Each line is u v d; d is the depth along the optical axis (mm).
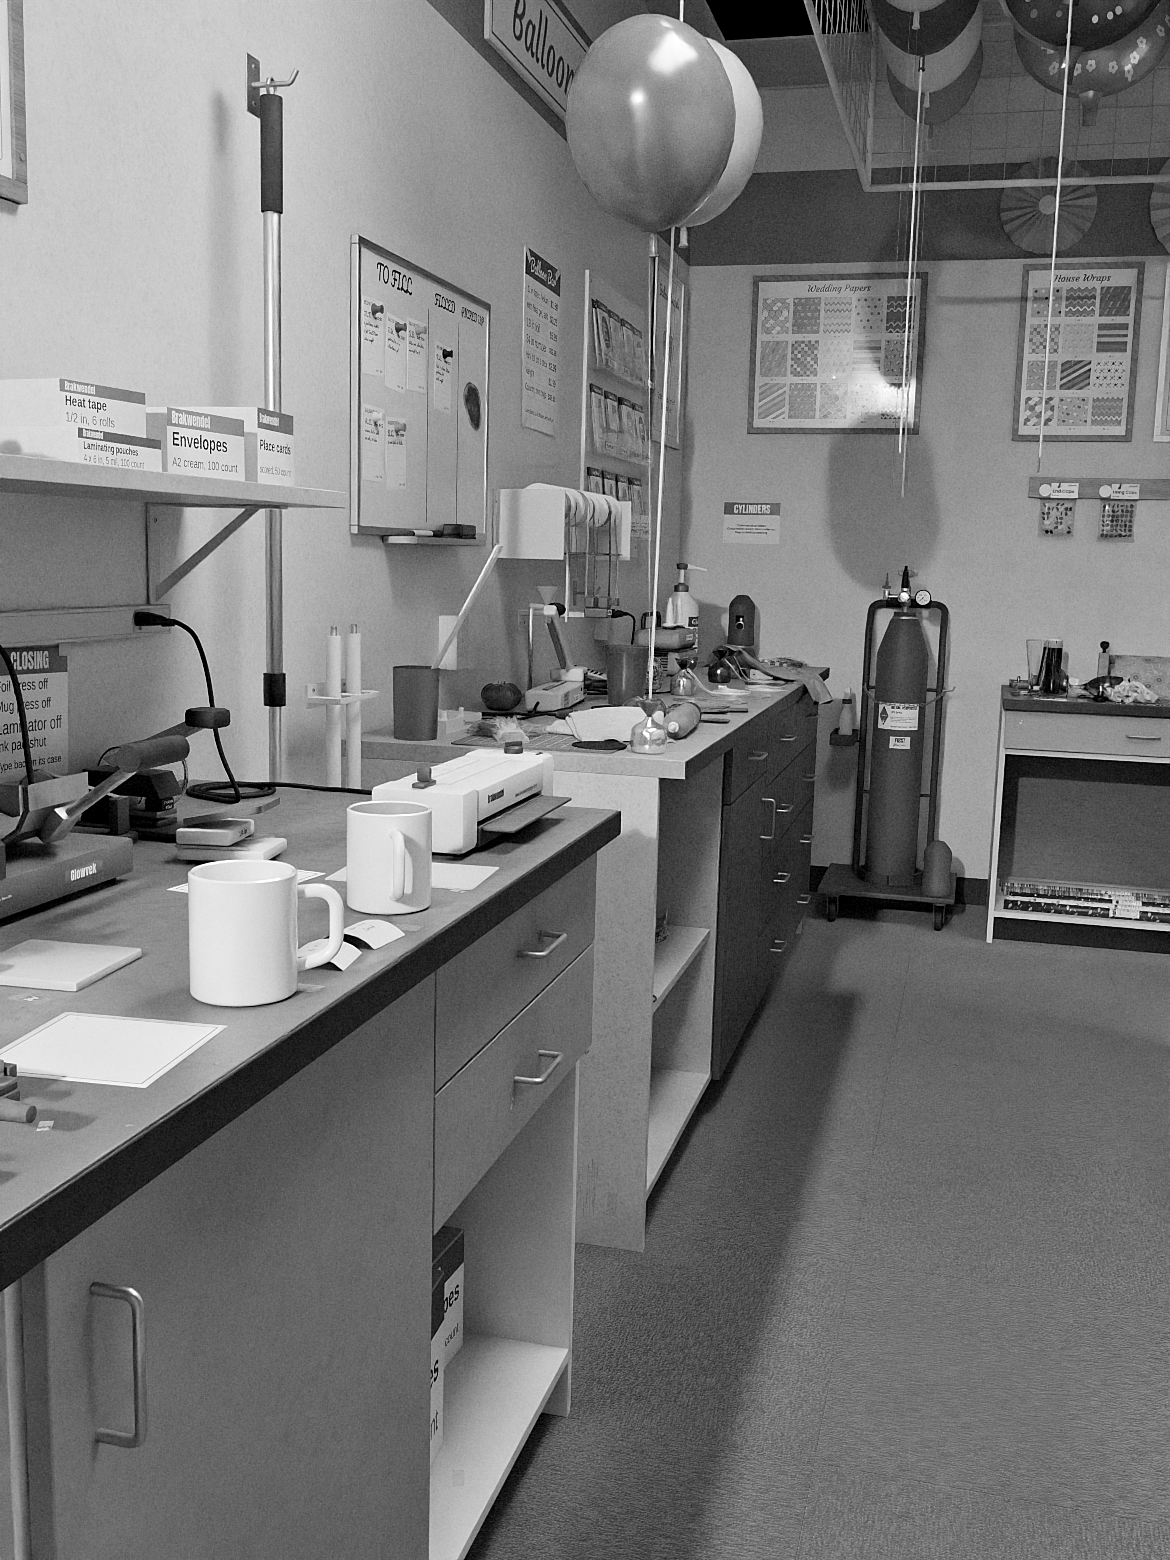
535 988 1744
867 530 5305
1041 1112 3354
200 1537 1018
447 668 3106
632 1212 2624
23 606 1751
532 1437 2068
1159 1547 1866
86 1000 1101
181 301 2045
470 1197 2110
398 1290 1364
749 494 5398
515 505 3391
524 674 3712
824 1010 4075
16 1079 864
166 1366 958
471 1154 1549
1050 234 4993
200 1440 1009
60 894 1376
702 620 5508
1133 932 4783
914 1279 2555
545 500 3371
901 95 4099
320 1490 1216
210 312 2123
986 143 5021
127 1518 922
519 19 3313
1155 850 5188
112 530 1920
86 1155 822
